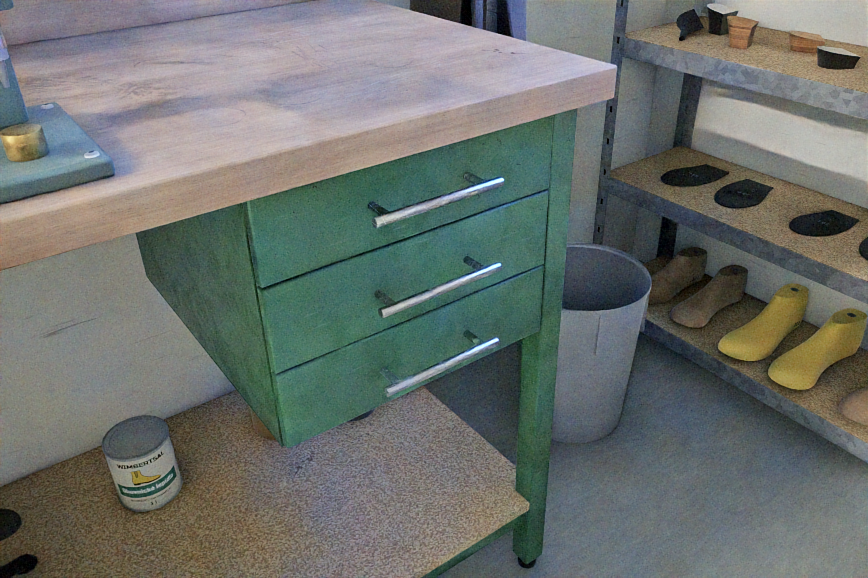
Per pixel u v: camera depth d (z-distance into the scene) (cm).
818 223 152.4
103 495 128.4
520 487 125.8
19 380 126.8
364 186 77.9
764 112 171.8
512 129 87.1
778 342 169.7
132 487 122.2
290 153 67.8
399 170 79.7
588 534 141.4
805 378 155.6
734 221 154.7
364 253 82.0
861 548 137.4
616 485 151.8
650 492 150.0
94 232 60.3
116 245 127.1
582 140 186.4
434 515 123.1
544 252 99.9
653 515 145.0
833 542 138.6
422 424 142.1
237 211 73.4
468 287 93.8
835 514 144.2
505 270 96.7
